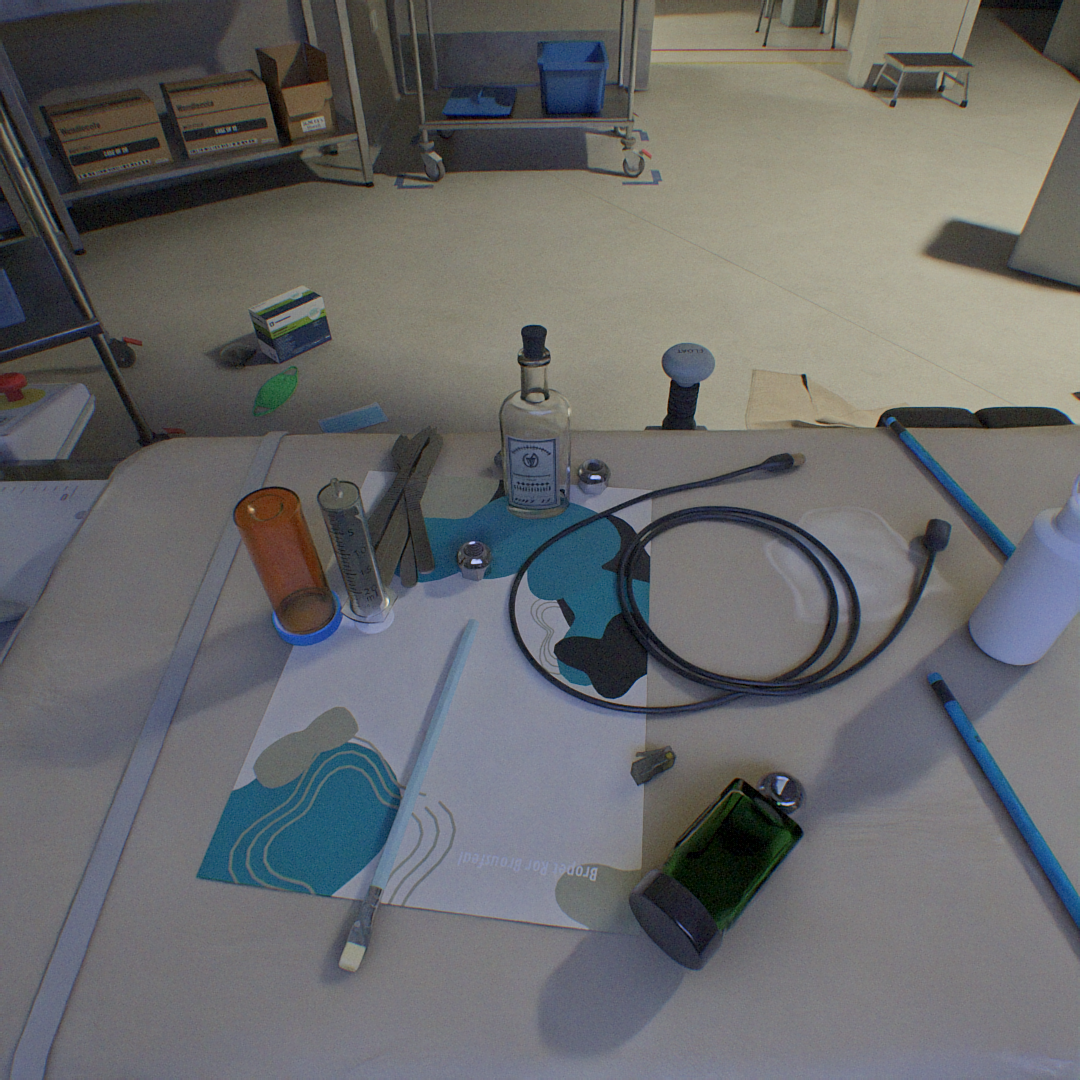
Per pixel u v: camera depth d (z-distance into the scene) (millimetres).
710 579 468
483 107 3173
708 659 426
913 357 2199
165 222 2999
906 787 369
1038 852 339
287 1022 302
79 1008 305
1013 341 2259
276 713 405
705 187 3148
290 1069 291
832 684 410
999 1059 288
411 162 3418
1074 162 2282
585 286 2533
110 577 477
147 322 2421
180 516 517
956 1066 288
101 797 372
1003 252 2694
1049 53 4716
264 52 2989
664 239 2787
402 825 353
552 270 2620
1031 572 376
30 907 334
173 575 478
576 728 396
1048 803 362
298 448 567
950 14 3933
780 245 2742
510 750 387
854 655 426
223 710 407
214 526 509
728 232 2826
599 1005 305
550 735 393
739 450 557
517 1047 295
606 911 331
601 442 566
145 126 2729
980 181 3189
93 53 2854
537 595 461
